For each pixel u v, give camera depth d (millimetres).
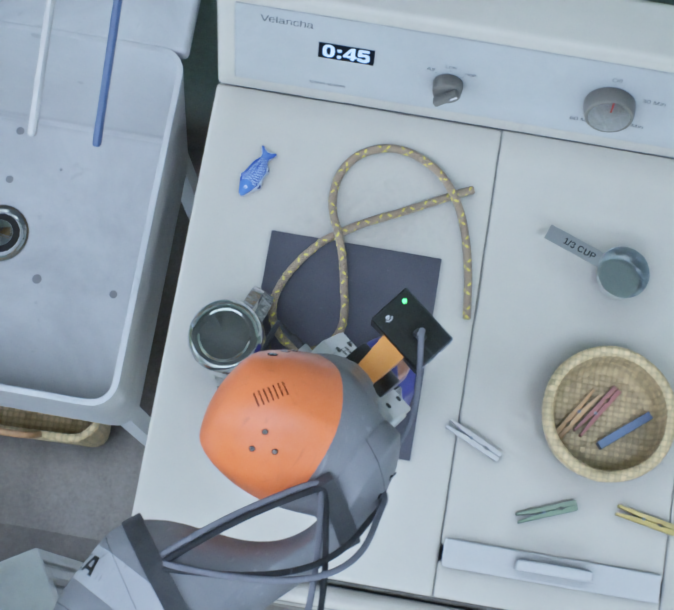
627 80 1713
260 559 1162
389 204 1808
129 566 1137
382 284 1780
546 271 1789
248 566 1156
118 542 1158
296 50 1765
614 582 1694
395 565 1707
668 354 1766
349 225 1791
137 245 2178
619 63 1694
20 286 2163
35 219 2187
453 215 1805
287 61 1785
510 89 1761
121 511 2634
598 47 1681
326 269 1784
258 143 1825
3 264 2171
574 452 1731
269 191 1811
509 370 1761
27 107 2187
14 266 2170
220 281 1785
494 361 1763
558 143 1827
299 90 1832
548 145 1826
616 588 1692
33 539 2622
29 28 1925
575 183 1815
